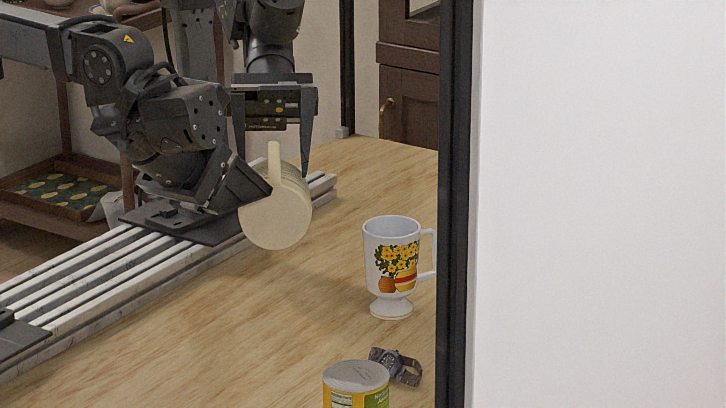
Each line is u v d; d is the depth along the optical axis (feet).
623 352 3.309
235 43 6.025
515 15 2.494
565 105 2.749
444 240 2.591
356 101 12.270
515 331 2.773
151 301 6.635
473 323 2.616
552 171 2.763
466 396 2.681
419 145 10.395
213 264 6.973
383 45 10.269
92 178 13.733
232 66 12.922
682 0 3.157
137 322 6.440
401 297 6.399
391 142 8.592
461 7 2.411
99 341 6.275
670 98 3.222
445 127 2.509
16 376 5.979
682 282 3.563
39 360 6.076
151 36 13.357
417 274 6.425
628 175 3.103
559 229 2.850
